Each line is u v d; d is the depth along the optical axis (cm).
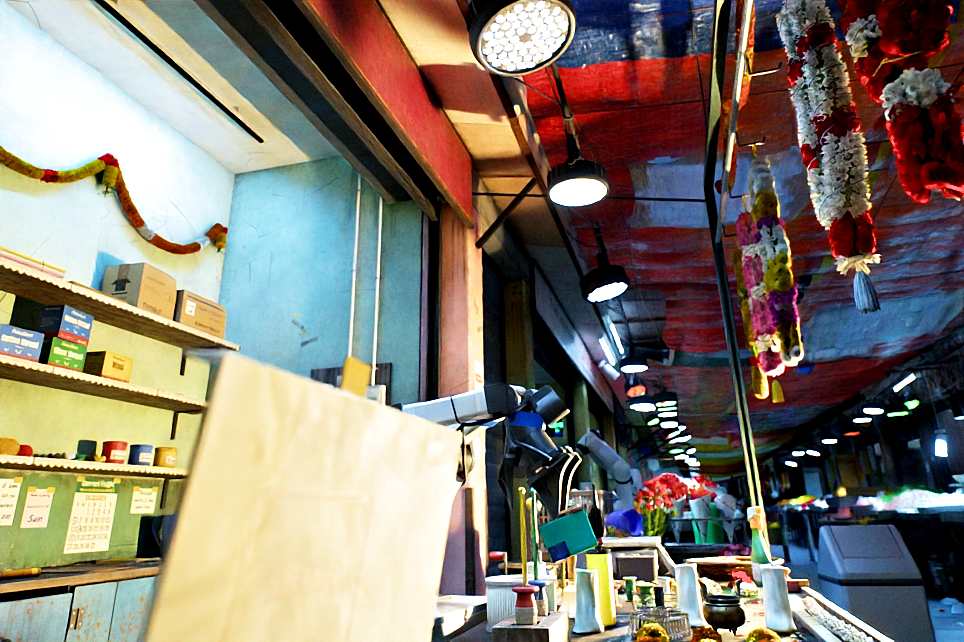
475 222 324.0
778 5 231.8
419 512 45.1
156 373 291.7
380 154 254.4
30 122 245.2
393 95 225.1
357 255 324.2
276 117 313.9
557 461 122.3
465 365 289.4
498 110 272.0
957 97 287.1
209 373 325.1
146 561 243.8
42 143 249.1
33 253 240.4
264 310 328.5
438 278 303.0
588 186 241.9
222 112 309.0
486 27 157.2
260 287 333.9
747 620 131.0
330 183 343.7
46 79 253.9
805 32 117.4
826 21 115.6
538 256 442.9
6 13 240.7
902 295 565.3
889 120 77.9
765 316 202.1
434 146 263.3
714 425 1405.1
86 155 268.2
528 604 99.3
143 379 284.1
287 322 322.4
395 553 41.7
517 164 316.9
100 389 245.9
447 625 140.4
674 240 427.4
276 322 324.2
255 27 207.8
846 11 90.3
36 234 242.4
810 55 113.4
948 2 229.9
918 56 75.5
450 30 227.9
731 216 381.3
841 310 589.1
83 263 261.0
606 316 614.0
